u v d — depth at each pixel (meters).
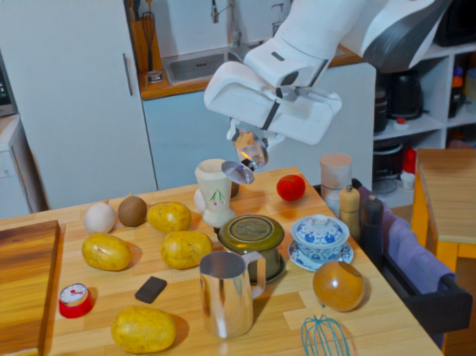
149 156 2.127
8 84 2.085
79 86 1.968
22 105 1.979
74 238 1.091
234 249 0.845
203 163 0.949
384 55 0.669
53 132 2.039
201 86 1.989
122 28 1.887
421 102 2.476
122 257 0.934
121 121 2.047
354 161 2.235
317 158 2.210
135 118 2.047
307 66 0.664
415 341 0.711
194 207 1.130
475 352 1.687
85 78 1.956
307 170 2.231
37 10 1.831
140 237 1.055
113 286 0.924
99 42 1.902
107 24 1.876
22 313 0.851
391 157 2.596
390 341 0.718
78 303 0.860
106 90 1.985
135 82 1.982
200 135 2.108
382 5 0.667
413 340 0.714
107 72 1.954
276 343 0.747
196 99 2.037
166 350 0.767
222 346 0.757
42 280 0.926
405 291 0.921
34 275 0.943
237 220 0.911
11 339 0.799
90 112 2.018
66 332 0.835
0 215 1.983
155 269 0.950
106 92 1.989
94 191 2.174
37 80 1.941
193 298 0.862
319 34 0.646
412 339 0.715
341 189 1.053
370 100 2.114
